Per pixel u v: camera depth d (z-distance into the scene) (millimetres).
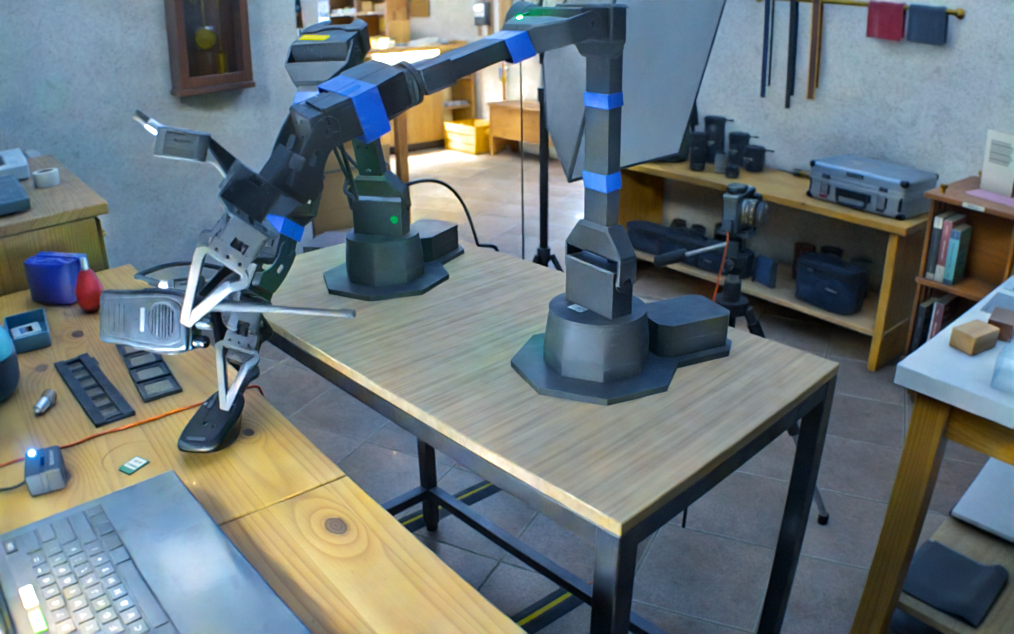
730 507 1953
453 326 1116
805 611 1582
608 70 830
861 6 2631
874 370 2647
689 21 1808
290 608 639
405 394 926
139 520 722
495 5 6306
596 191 899
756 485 2040
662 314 1008
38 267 1300
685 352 996
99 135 2733
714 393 917
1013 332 1219
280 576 678
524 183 5442
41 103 2549
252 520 755
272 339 1163
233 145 3107
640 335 933
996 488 1602
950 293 2326
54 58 2527
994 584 1331
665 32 1756
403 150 3803
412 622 627
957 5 2399
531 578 1727
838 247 2976
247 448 882
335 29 1042
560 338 936
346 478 827
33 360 1106
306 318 1151
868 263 2851
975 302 2282
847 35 2786
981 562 1424
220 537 703
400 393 929
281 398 2537
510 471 794
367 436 2314
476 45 745
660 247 3361
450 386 944
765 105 3185
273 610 615
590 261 941
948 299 2276
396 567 693
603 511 708
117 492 765
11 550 661
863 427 2298
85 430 913
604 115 855
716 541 1828
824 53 2890
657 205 3756
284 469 842
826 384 974
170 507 745
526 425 856
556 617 1605
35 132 2567
